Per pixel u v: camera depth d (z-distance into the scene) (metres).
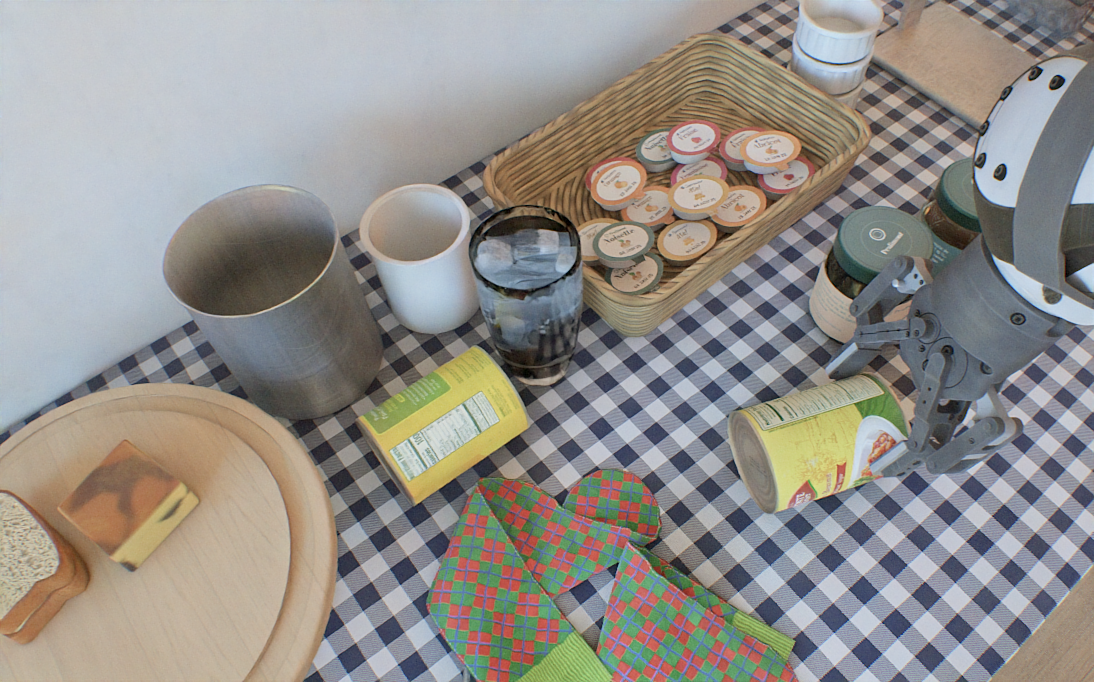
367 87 0.694
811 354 0.682
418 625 0.576
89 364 0.703
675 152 0.759
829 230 0.754
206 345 0.716
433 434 0.579
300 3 0.606
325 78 0.663
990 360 0.477
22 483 0.567
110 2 0.517
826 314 0.665
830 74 0.775
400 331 0.715
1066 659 1.218
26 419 0.684
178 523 0.543
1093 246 0.280
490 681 0.539
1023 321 0.452
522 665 0.554
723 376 0.675
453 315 0.694
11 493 0.528
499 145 0.842
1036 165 0.297
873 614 0.565
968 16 0.920
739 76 0.816
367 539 0.612
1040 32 0.903
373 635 0.574
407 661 0.563
